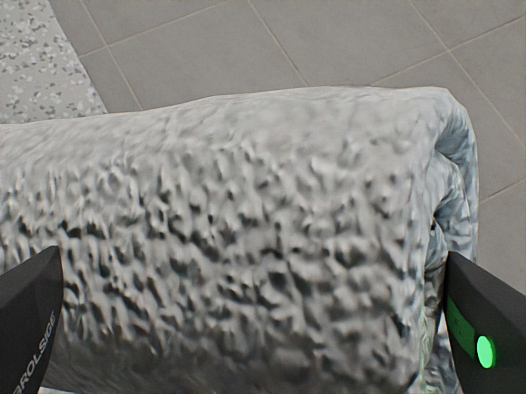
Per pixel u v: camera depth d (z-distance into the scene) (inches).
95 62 55.46
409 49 58.42
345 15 59.49
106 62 55.54
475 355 4.35
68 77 12.74
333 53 57.64
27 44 12.99
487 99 56.85
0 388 4.02
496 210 52.41
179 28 57.55
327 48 57.81
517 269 50.44
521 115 56.36
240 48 57.14
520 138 55.38
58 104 12.48
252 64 56.53
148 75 55.31
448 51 58.70
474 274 4.51
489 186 53.26
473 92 56.99
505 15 60.84
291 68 56.66
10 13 13.27
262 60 56.78
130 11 57.93
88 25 56.99
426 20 59.92
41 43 13.02
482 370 4.26
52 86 12.63
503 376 4.00
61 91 12.60
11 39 13.01
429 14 60.24
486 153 54.53
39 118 12.33
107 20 57.35
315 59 57.23
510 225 51.95
